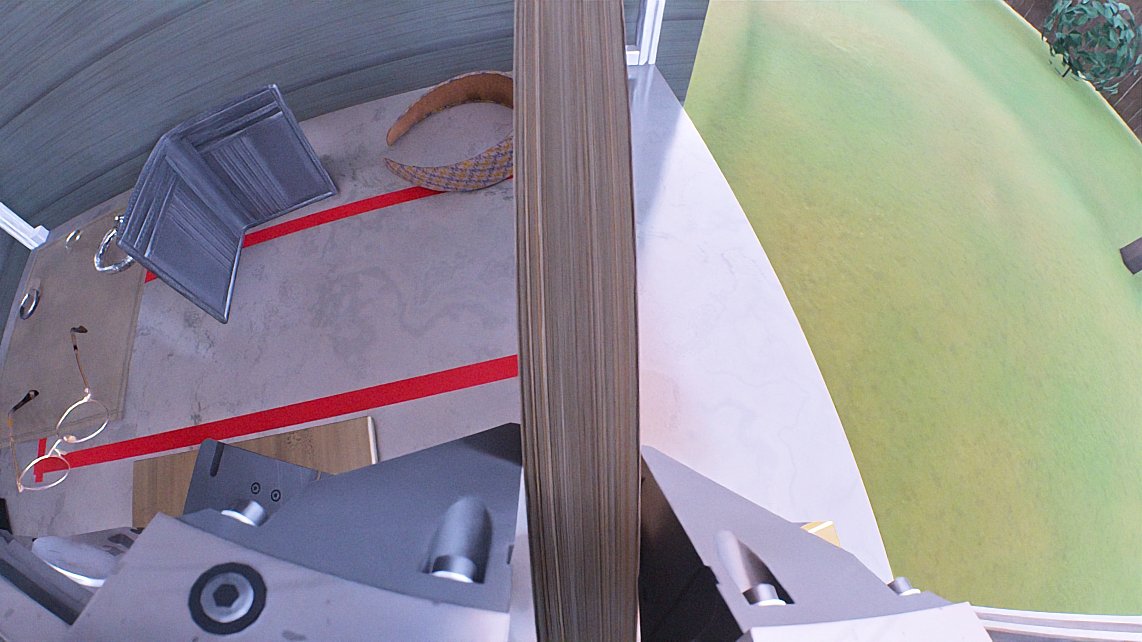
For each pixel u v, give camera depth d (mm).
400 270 333
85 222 365
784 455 278
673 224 356
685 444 282
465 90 401
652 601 73
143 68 339
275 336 307
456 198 364
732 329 317
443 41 479
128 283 326
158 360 294
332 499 53
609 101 77
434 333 311
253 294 323
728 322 319
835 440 282
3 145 288
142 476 244
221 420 277
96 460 253
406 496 60
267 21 371
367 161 384
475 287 328
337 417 283
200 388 286
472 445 85
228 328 309
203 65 377
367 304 320
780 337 315
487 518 60
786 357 308
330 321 314
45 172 359
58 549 93
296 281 328
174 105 400
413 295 324
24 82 253
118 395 278
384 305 320
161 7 294
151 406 277
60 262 339
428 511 57
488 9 457
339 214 357
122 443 262
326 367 298
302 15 383
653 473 90
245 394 287
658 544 76
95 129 362
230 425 276
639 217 358
